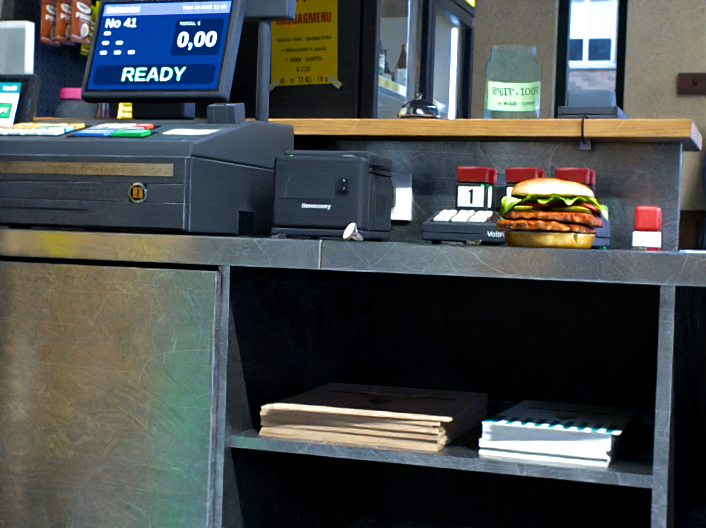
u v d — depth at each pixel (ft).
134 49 6.793
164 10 6.812
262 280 5.933
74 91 9.652
